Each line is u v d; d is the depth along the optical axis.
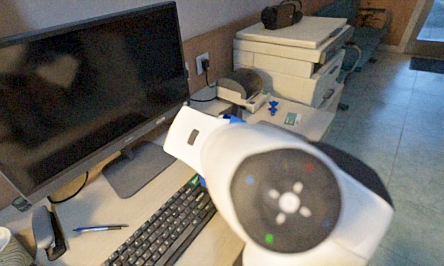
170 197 0.587
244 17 1.212
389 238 1.189
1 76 0.388
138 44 0.567
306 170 0.133
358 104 2.225
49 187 0.518
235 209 0.139
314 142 0.201
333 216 0.133
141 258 0.469
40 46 0.416
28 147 0.456
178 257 0.475
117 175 0.675
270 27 1.023
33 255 0.511
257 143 0.146
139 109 0.639
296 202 0.134
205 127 0.270
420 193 1.387
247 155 0.143
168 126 0.879
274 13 0.968
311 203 0.133
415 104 2.149
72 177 0.553
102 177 0.688
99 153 0.589
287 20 1.020
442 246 1.138
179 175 0.670
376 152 1.691
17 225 0.577
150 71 0.624
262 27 1.081
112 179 0.664
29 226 0.572
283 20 1.009
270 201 0.134
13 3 0.510
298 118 0.850
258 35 0.981
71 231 0.551
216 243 0.500
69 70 0.466
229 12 1.104
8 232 0.458
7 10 0.506
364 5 3.150
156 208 0.585
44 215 0.533
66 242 0.530
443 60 2.864
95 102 0.533
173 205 0.567
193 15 0.933
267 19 0.989
